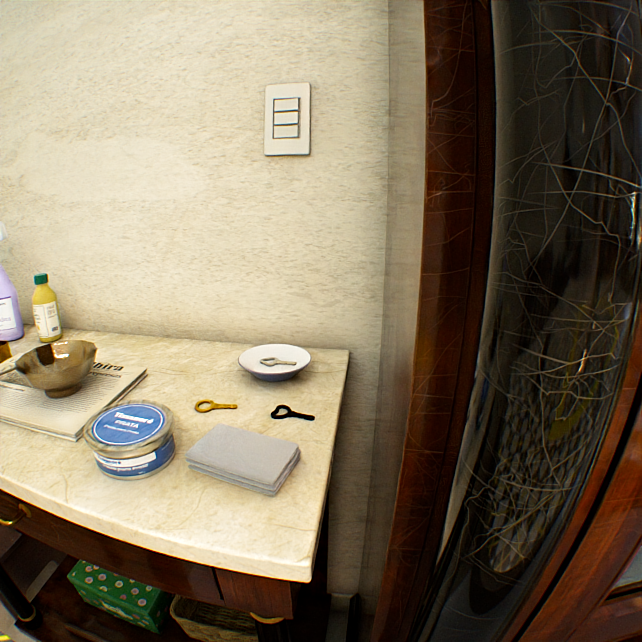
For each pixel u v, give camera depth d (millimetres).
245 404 477
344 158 581
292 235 625
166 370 561
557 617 180
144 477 325
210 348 653
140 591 691
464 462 130
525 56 83
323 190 599
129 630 665
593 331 90
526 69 84
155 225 649
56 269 703
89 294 707
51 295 635
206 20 532
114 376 504
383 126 559
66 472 313
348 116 561
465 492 128
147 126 598
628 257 83
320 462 370
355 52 528
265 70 552
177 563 312
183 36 544
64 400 425
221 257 651
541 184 90
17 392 427
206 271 661
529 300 99
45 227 679
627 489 145
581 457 101
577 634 187
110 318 716
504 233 105
